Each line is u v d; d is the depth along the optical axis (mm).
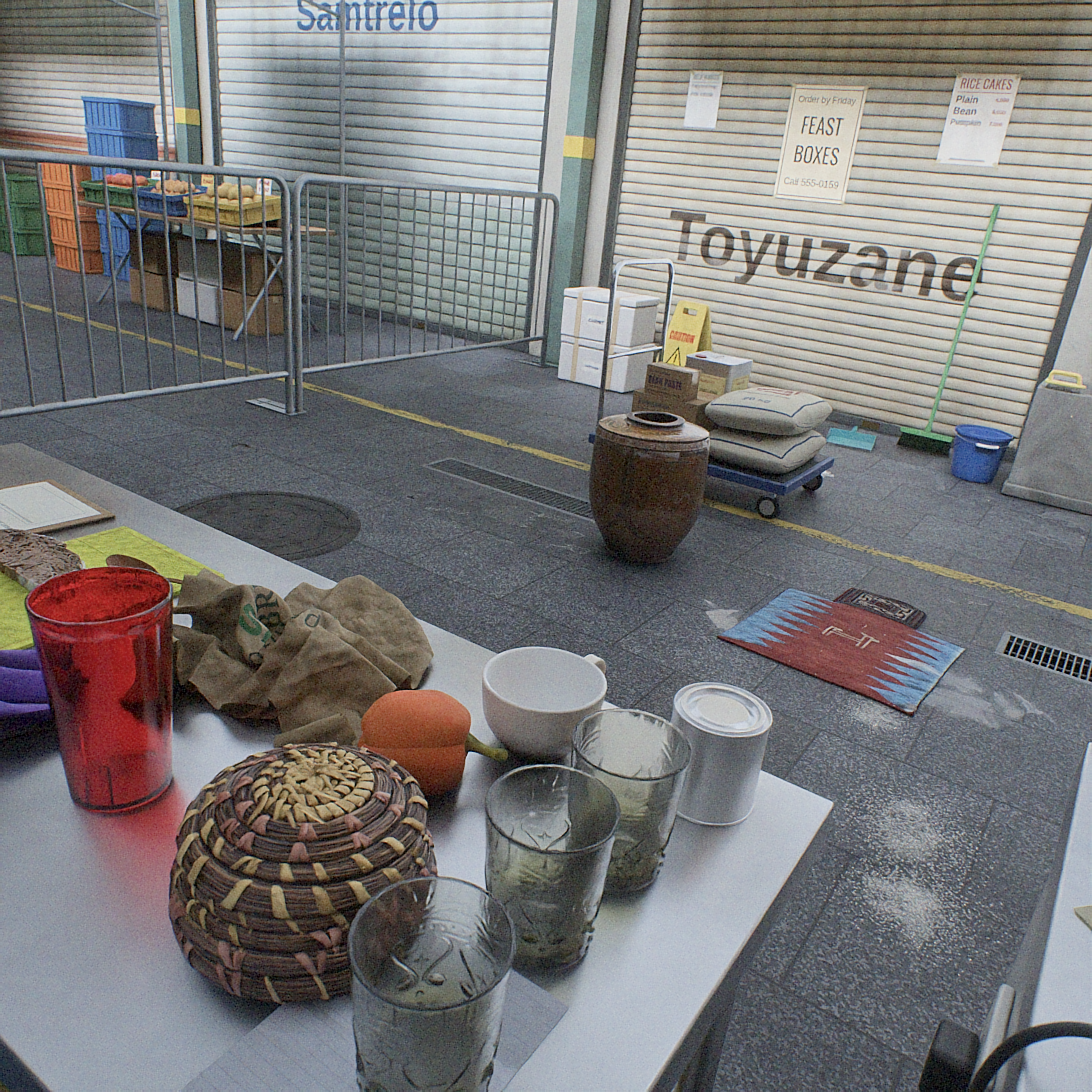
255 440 3888
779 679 2376
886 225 4876
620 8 5334
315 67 6869
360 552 2885
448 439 4188
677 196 5510
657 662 2399
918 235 4808
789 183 5104
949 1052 527
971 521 3791
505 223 6282
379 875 483
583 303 5448
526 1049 480
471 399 4966
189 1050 462
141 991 491
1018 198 4495
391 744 632
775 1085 1282
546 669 767
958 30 4449
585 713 685
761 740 648
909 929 1587
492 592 2702
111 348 5291
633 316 5303
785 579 3013
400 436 4158
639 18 5321
